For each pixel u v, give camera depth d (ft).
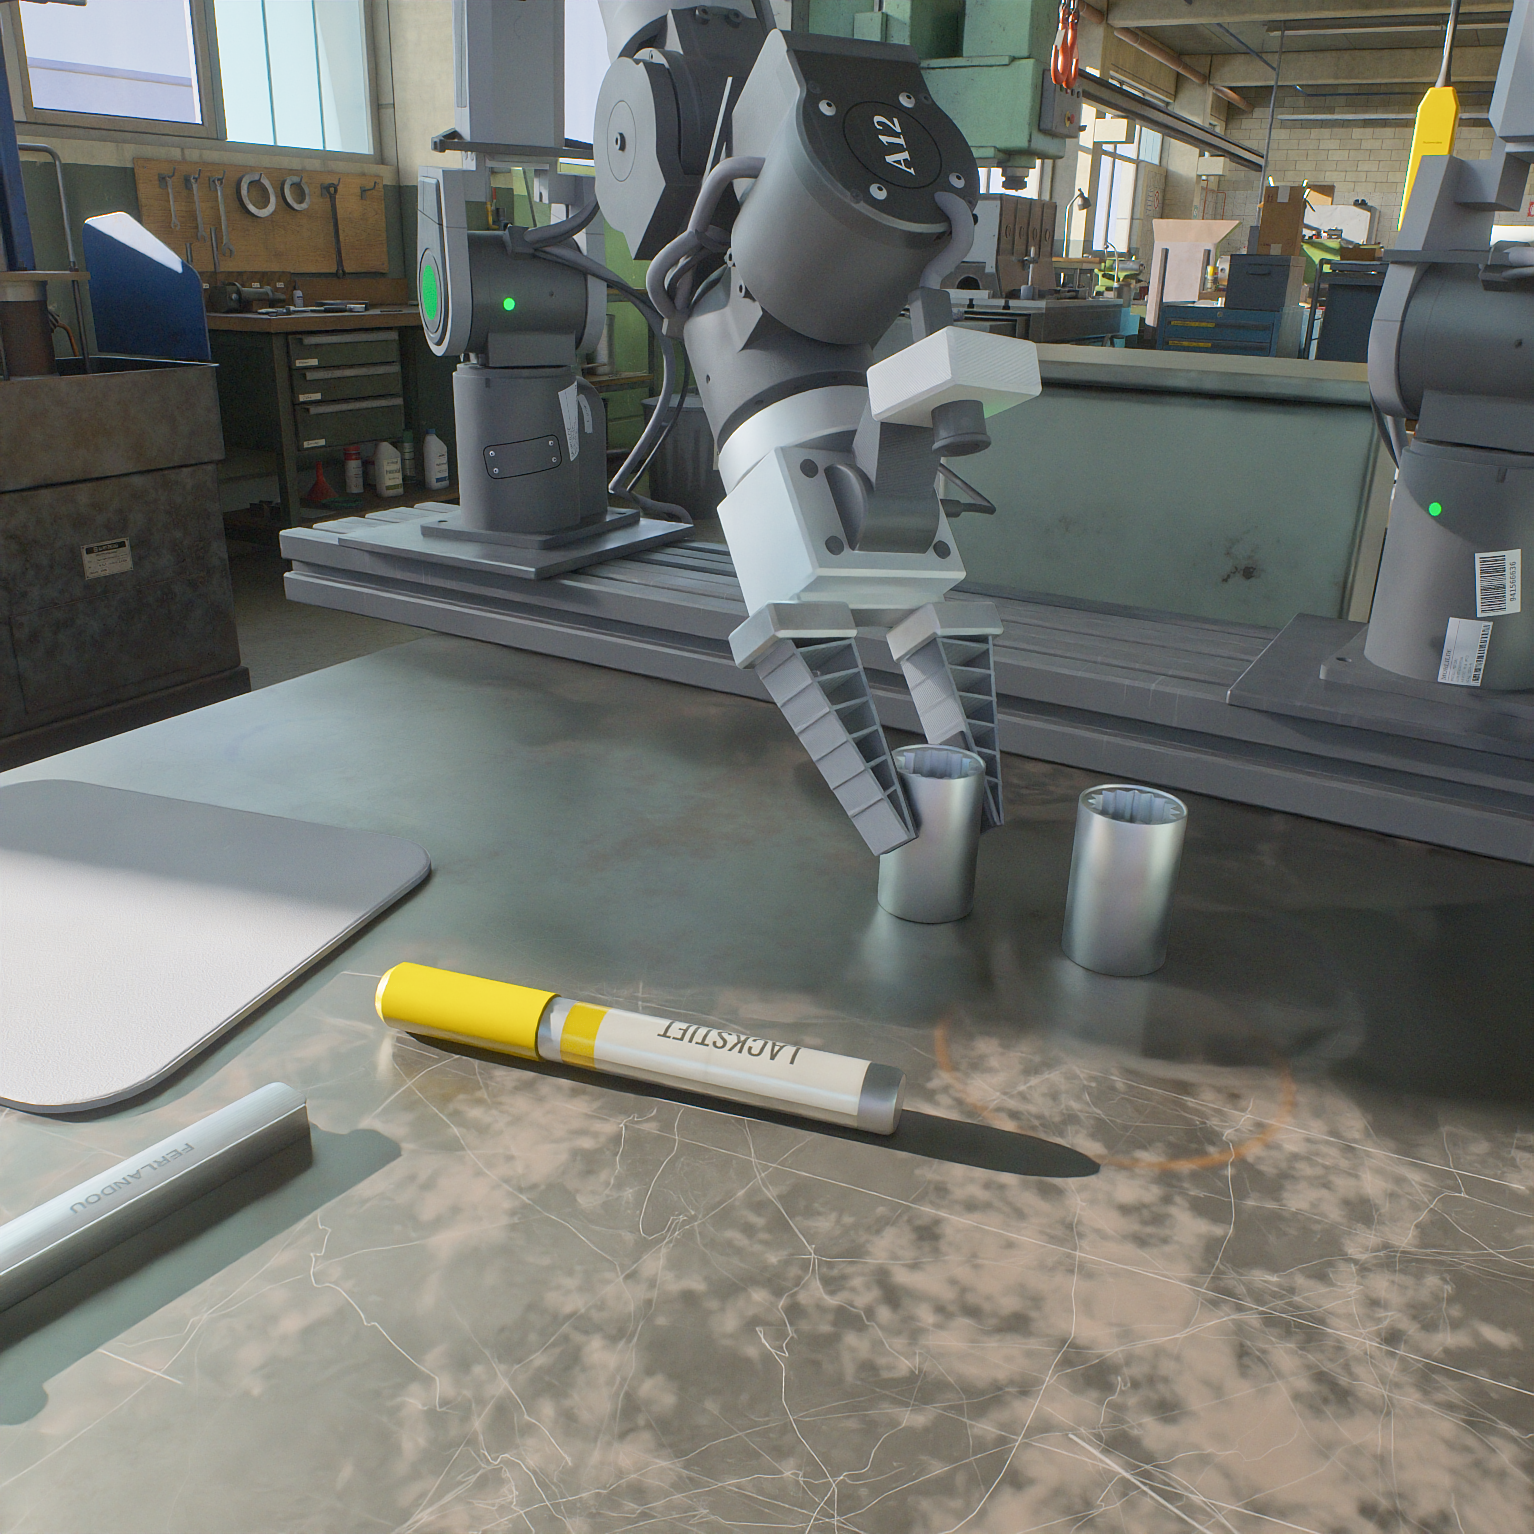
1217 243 29.314
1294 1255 0.865
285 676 11.393
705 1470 0.701
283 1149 0.945
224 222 14.516
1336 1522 0.675
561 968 1.198
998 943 1.260
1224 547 2.311
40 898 1.279
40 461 8.815
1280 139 53.787
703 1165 0.941
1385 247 53.096
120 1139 0.950
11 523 8.792
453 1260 0.845
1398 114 50.693
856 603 1.319
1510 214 50.552
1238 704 1.531
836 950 1.241
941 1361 0.776
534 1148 0.955
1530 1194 0.925
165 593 9.942
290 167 15.352
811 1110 0.972
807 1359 0.775
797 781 1.641
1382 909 1.344
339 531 2.404
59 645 9.264
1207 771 1.606
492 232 2.111
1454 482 1.453
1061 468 2.414
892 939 1.264
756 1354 0.778
